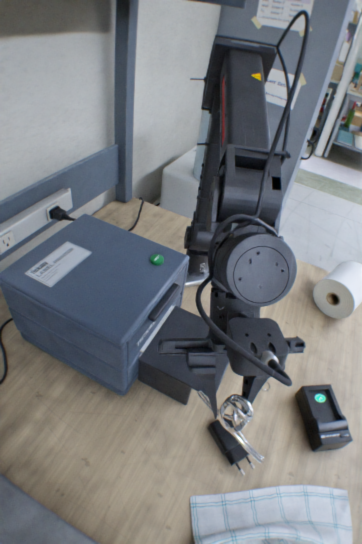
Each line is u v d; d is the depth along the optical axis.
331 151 4.394
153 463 0.409
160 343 0.333
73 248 0.483
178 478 0.399
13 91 0.494
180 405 0.477
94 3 0.562
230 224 0.289
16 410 0.432
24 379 0.470
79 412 0.447
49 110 0.585
